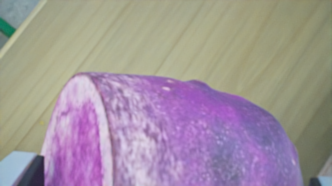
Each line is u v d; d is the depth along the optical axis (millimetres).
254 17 361
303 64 355
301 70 354
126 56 350
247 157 104
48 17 353
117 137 92
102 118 97
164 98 104
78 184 104
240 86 350
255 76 352
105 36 352
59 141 118
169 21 357
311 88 352
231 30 358
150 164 93
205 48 354
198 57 353
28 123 338
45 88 343
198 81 119
